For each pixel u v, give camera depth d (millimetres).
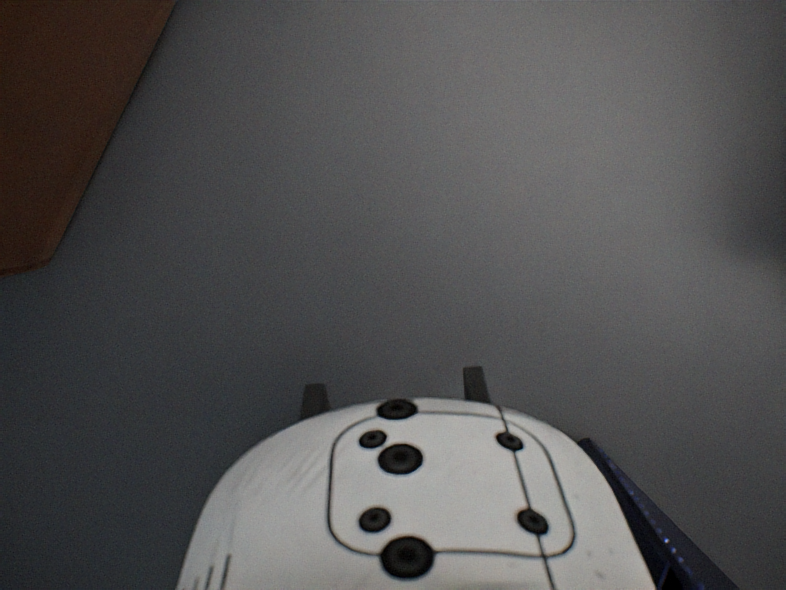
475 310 212
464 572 82
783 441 212
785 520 216
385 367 217
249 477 109
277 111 208
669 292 208
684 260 206
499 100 203
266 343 218
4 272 187
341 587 82
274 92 207
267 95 207
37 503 231
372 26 202
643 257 207
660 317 209
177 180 212
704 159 202
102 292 219
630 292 209
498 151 205
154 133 211
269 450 113
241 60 206
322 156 209
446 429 106
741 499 216
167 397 223
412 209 209
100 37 170
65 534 232
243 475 111
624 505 169
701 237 205
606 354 212
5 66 141
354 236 212
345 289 214
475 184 207
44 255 205
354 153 208
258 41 205
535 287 210
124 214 215
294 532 93
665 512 218
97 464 227
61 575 234
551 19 199
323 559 87
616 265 208
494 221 208
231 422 222
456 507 92
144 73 209
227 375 220
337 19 203
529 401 215
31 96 155
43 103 162
